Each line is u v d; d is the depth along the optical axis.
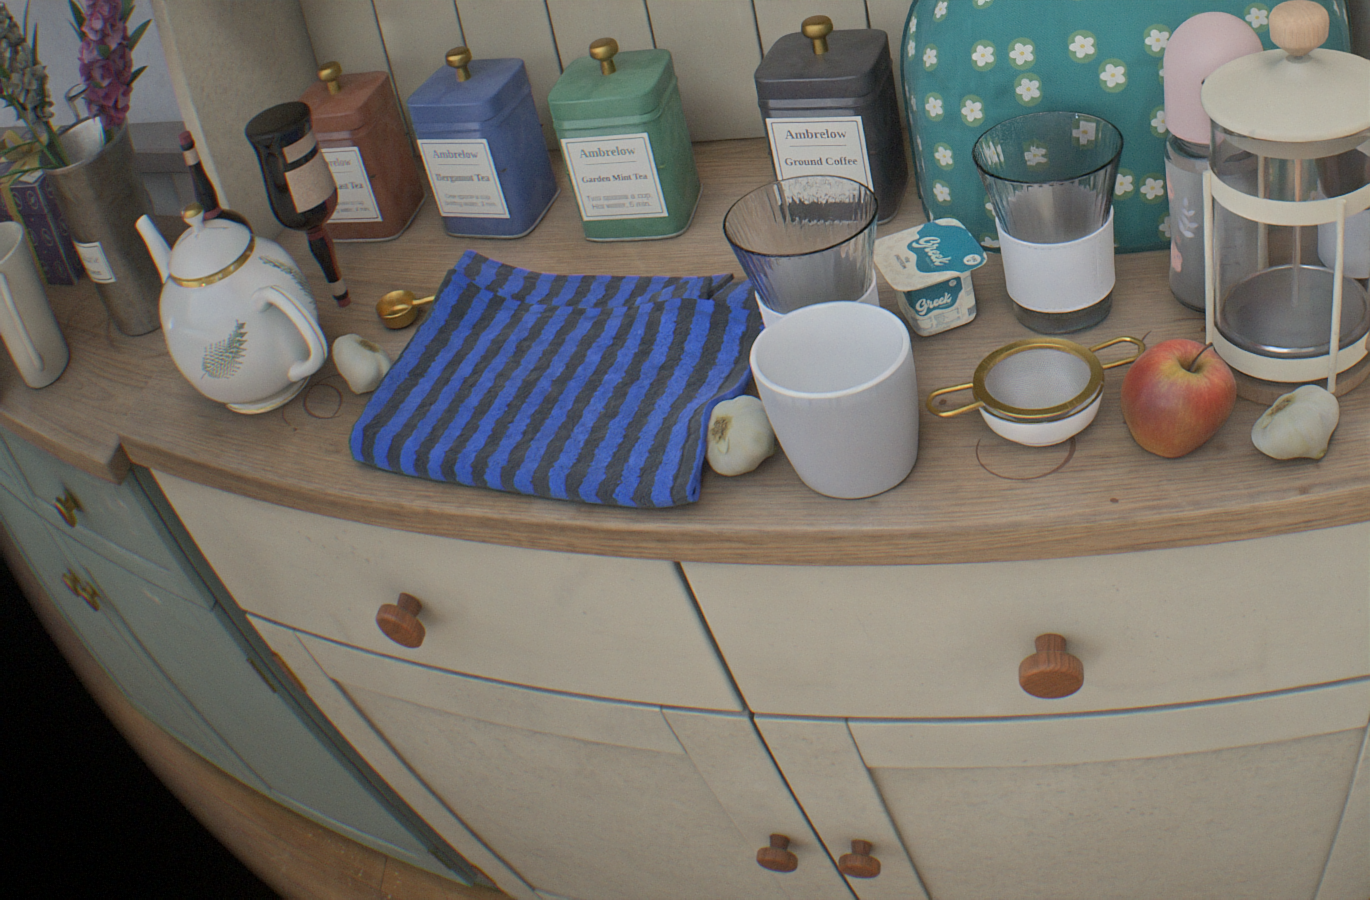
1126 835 0.773
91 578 0.737
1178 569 0.629
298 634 0.703
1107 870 0.802
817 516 0.609
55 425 0.632
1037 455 0.647
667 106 0.891
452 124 0.866
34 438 0.618
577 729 0.714
